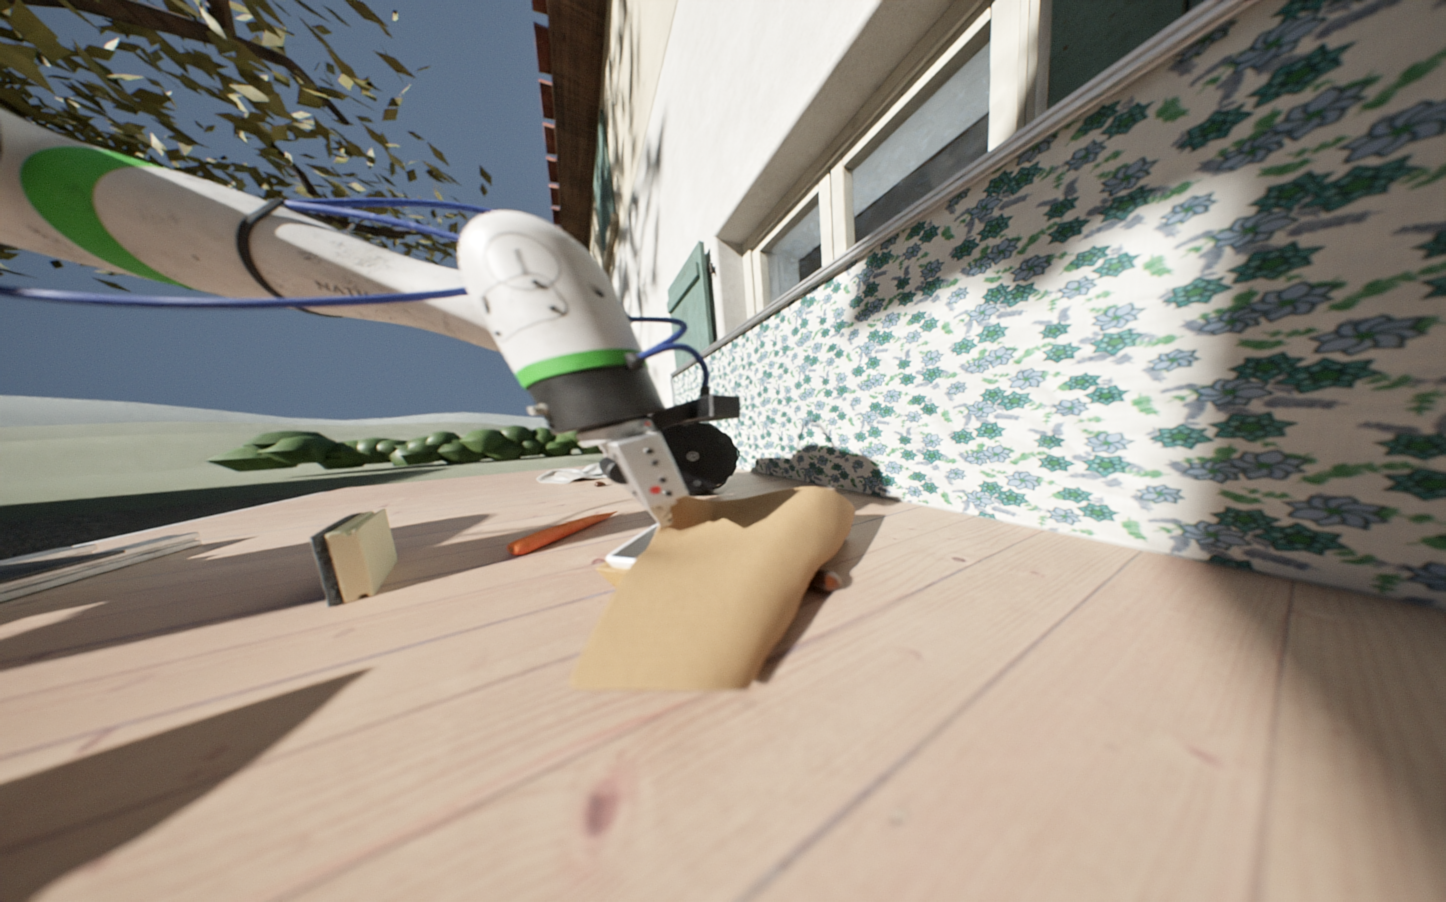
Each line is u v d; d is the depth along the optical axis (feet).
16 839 0.365
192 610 0.887
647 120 5.797
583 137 10.238
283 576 1.095
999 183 1.136
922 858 0.310
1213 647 0.560
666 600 0.610
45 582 1.087
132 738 0.489
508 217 0.582
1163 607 0.678
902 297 1.513
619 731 0.459
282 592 0.971
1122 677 0.507
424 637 0.707
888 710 0.470
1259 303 0.744
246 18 11.608
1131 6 1.040
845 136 2.709
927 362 1.449
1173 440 0.878
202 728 0.501
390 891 0.306
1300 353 0.710
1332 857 0.297
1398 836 0.308
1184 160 0.805
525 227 0.589
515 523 1.634
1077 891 0.284
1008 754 0.401
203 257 0.779
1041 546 1.020
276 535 1.641
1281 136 0.697
